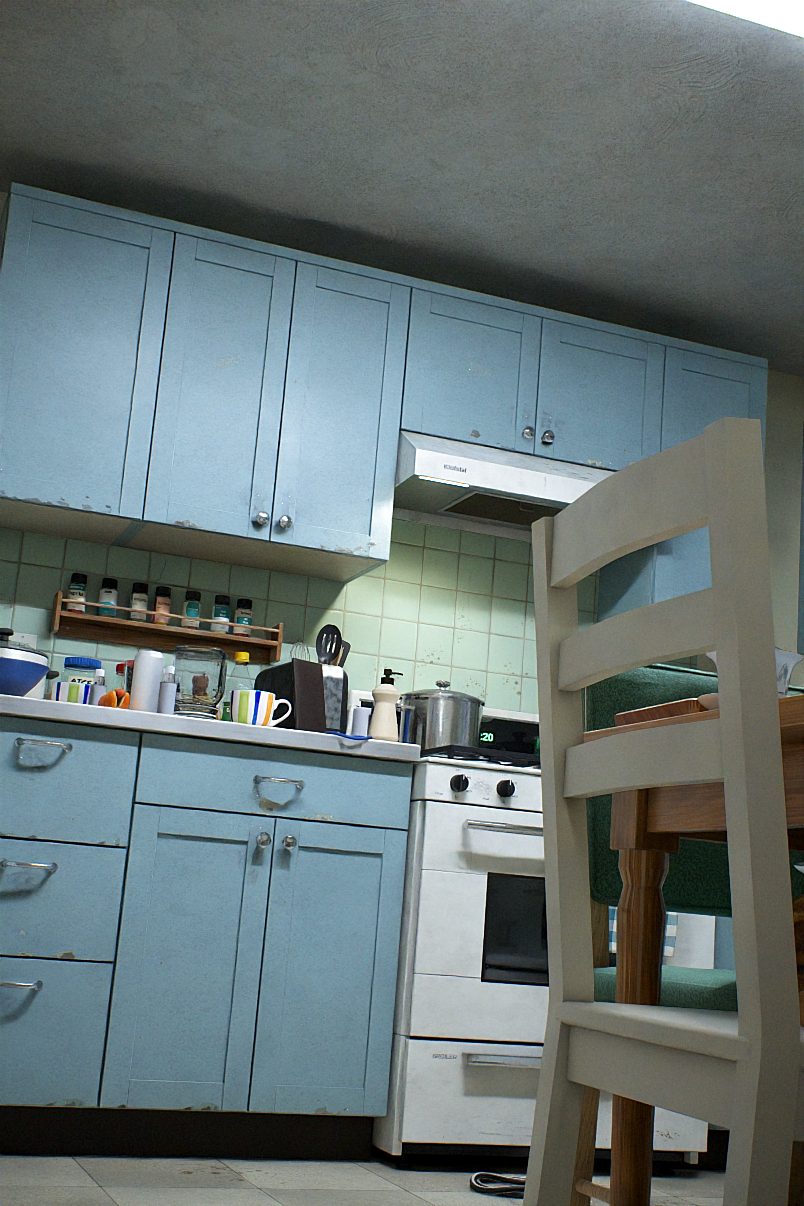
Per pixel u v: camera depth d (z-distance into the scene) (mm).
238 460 3754
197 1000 3222
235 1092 3212
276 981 3281
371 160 3650
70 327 3656
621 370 4196
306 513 3795
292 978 3302
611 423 4157
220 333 3791
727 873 2168
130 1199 2736
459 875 3388
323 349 3884
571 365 4141
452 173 3681
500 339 4075
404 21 3080
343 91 3357
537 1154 1500
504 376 4061
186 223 3801
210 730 3288
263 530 3739
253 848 3310
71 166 3806
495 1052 3355
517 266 4165
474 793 3446
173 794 3266
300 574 4079
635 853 1748
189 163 3738
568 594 1598
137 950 3187
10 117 3592
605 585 4377
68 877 3161
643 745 1371
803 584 4643
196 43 3220
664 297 4290
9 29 3229
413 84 3306
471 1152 3368
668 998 1852
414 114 3428
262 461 3767
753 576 1241
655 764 1348
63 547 3876
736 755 1222
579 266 4134
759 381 4346
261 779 3312
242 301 3826
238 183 3820
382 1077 3330
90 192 3936
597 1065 1449
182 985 3216
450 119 3436
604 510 1451
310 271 3898
